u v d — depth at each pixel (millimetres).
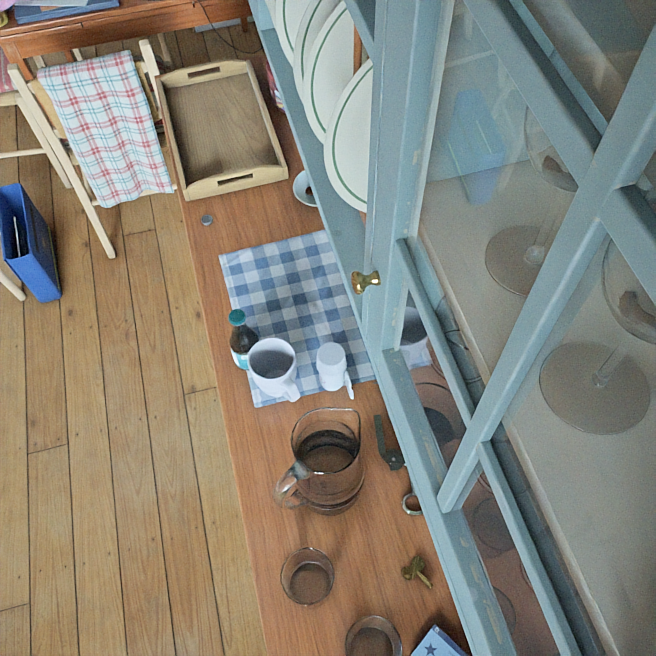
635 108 190
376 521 1037
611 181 209
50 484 2004
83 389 2167
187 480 1991
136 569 1865
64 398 2153
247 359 1082
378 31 412
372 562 1006
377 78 439
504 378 343
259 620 1782
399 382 648
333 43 705
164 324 2285
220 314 1252
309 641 955
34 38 2025
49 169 2694
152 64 1834
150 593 1830
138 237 2493
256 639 1759
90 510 1958
